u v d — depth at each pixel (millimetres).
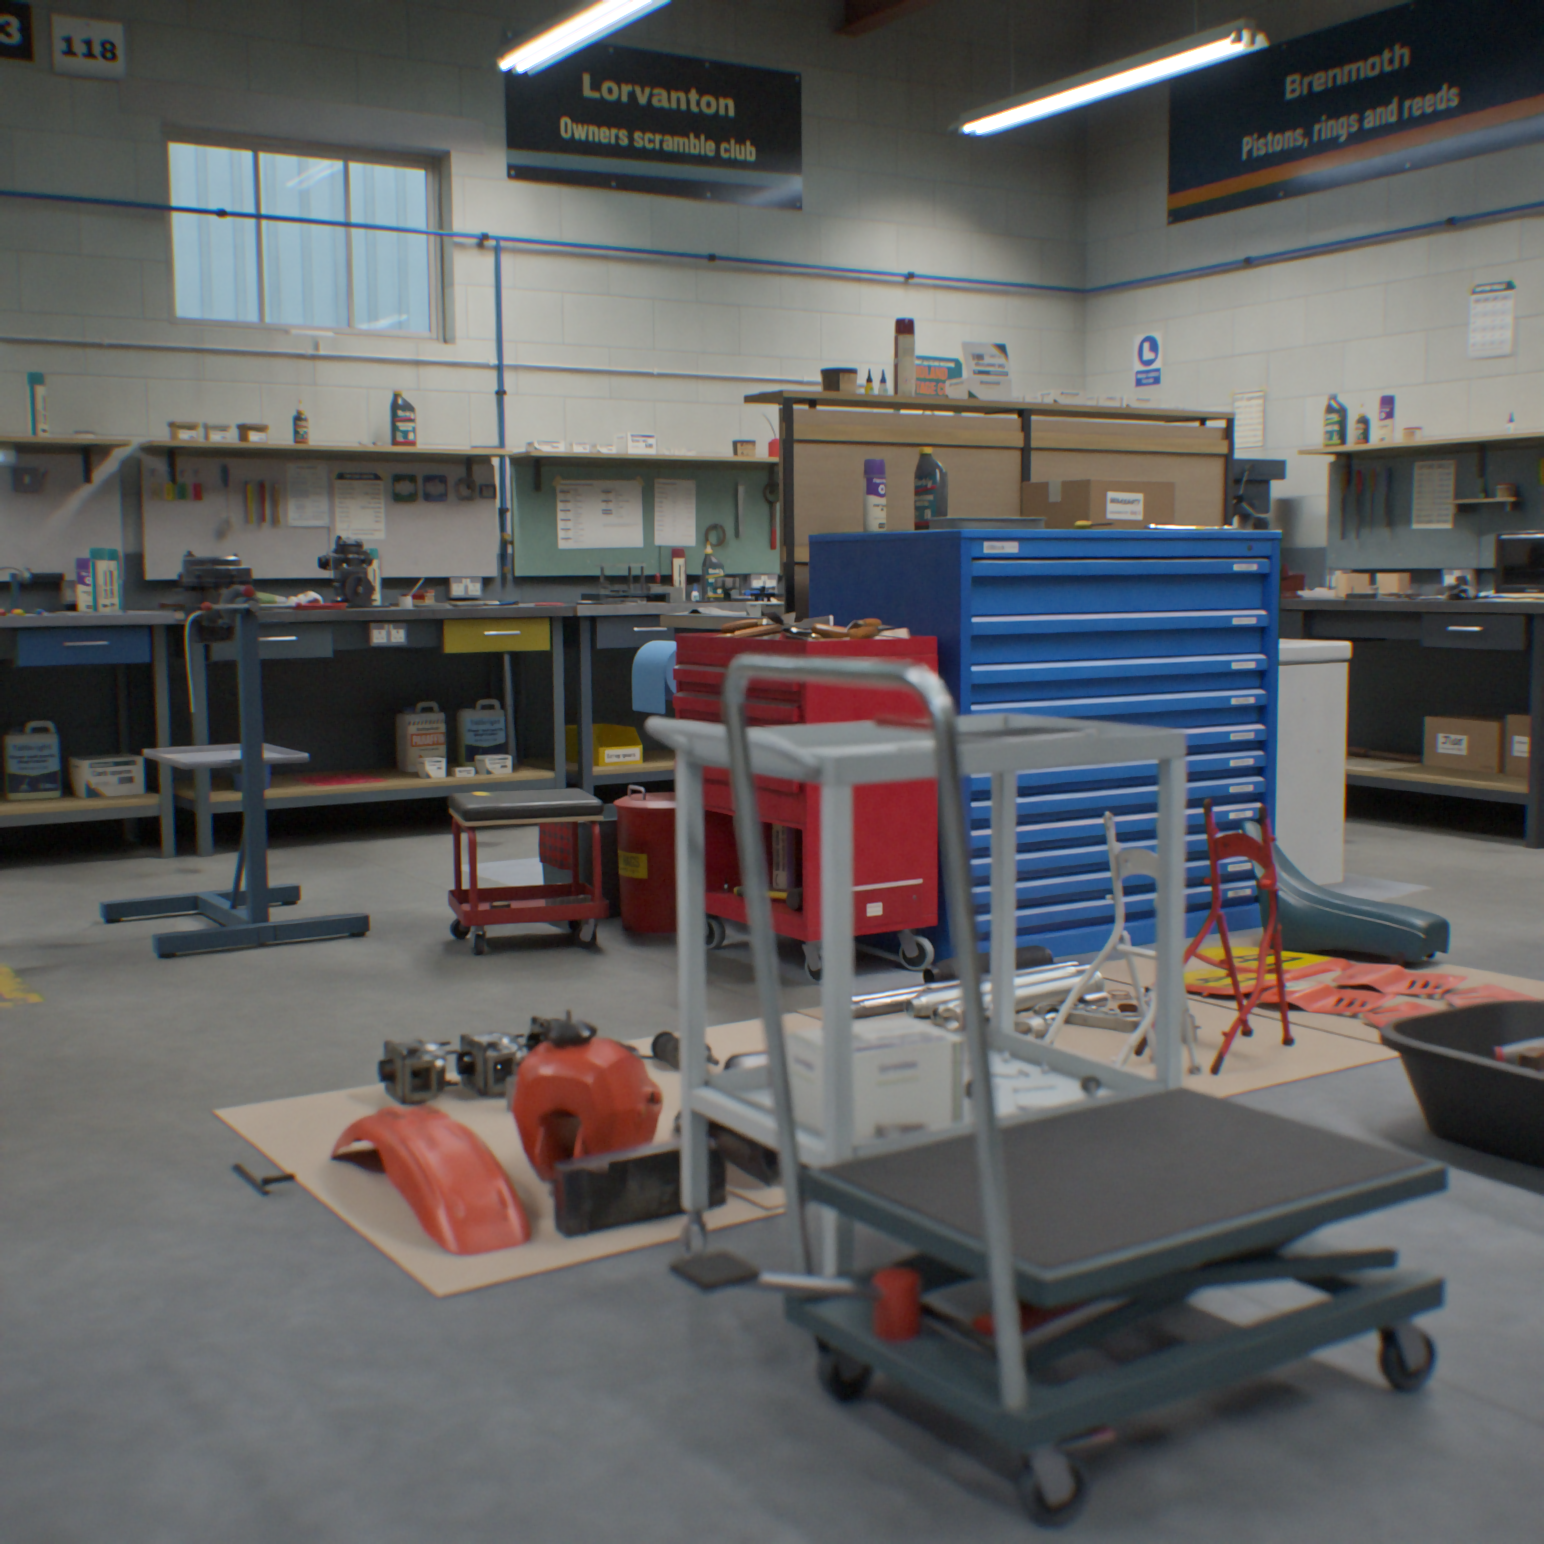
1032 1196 2250
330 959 5144
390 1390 2428
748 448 8676
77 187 7223
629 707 8664
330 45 7683
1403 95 8087
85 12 7184
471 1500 2139
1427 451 8107
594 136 8320
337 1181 3253
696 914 2811
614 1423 2329
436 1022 4413
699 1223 2864
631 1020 4417
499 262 8098
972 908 1921
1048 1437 2020
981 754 2572
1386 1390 2404
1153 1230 2132
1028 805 5000
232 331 7578
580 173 8301
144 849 7236
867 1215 2259
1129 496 5517
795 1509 2112
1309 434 8652
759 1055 3318
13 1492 2166
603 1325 2632
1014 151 9539
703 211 8643
